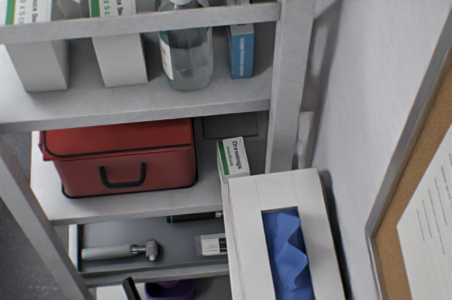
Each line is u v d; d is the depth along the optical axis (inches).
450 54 18.90
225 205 42.43
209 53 39.12
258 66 42.16
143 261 65.64
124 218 53.34
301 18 32.82
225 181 50.36
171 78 40.47
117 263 65.59
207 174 53.91
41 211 49.94
